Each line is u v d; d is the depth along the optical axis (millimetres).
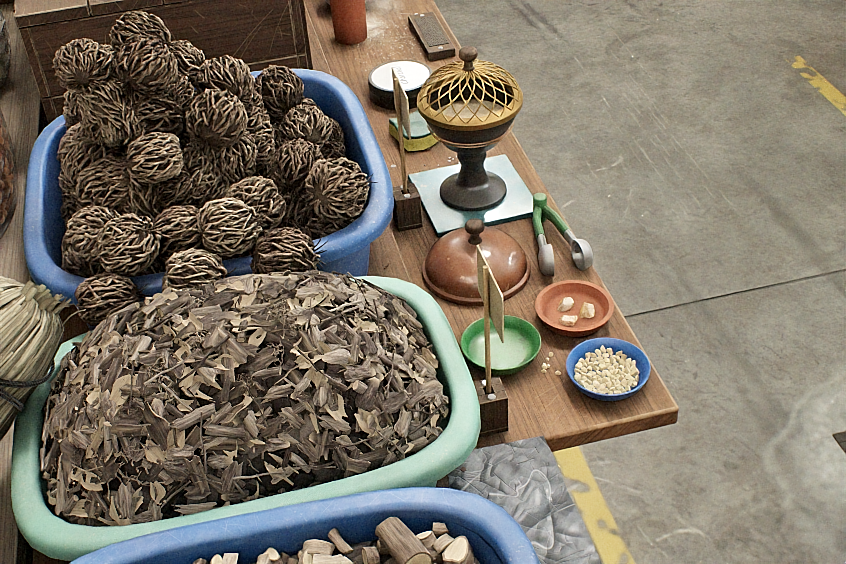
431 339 1100
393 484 957
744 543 1958
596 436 1191
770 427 2165
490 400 1150
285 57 1609
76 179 1261
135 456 938
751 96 3134
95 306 1111
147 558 874
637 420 1190
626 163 2912
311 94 1516
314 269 1159
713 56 3327
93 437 949
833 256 2559
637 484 2076
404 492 902
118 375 956
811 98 3105
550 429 1183
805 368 2284
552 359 1267
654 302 2475
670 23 3510
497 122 1379
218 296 990
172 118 1239
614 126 3057
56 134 1435
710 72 3254
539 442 1141
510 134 1647
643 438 2164
